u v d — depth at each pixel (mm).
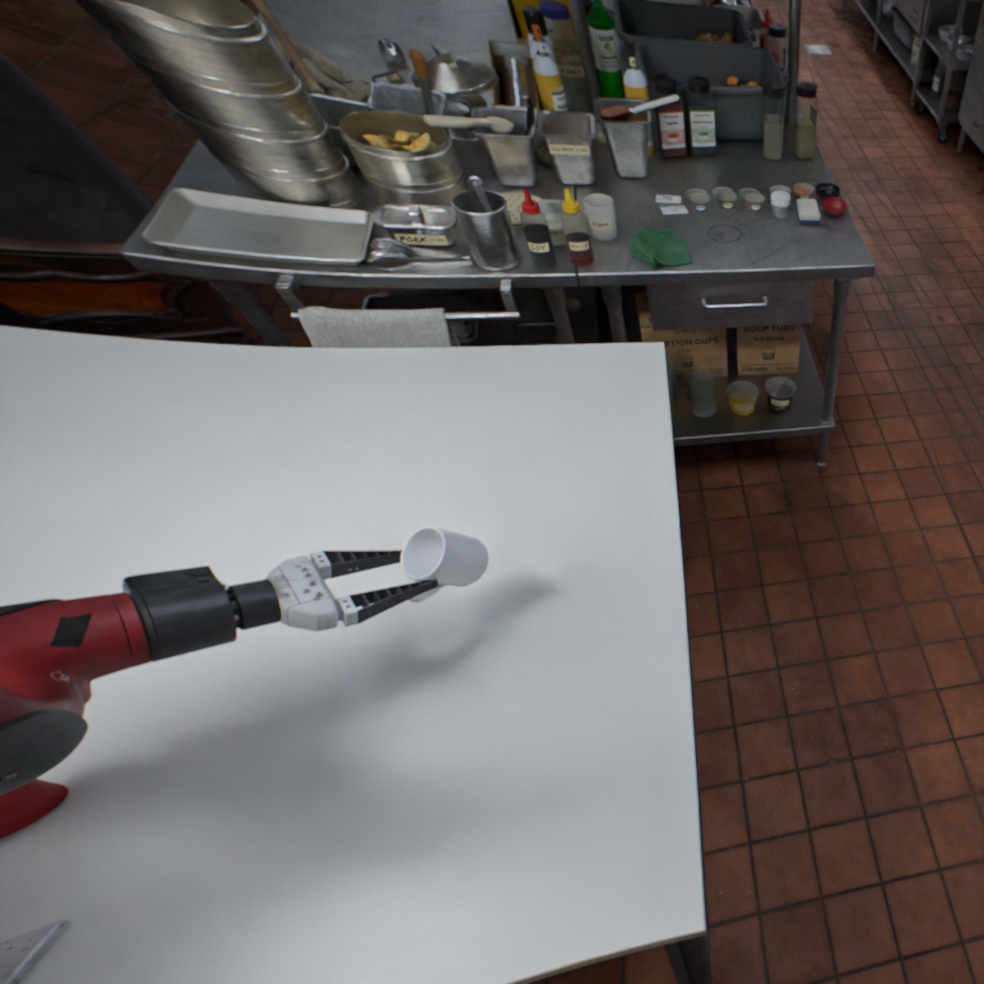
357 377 1547
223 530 1264
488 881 938
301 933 907
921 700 2123
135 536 1248
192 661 1113
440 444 1440
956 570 2467
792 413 2574
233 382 1500
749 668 2142
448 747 1044
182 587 872
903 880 1796
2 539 1236
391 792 1001
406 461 1402
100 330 2191
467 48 2718
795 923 1714
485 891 931
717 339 2544
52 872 961
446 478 1382
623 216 2080
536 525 1325
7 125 2321
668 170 2301
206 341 2309
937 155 4826
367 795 997
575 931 909
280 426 1433
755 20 3143
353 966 887
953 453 2874
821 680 2136
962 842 1868
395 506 1326
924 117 5244
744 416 2538
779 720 2041
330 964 889
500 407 1528
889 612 2323
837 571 2417
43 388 1439
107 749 1039
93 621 825
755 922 1708
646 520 1356
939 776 1977
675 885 949
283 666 1111
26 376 1454
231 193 1895
